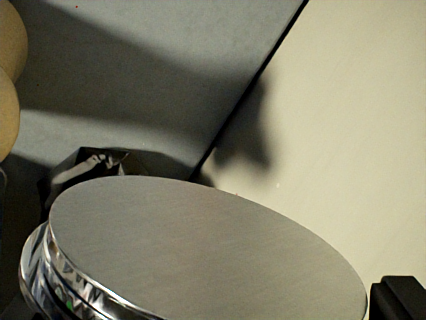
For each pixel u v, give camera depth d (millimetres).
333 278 120
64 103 433
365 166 326
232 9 430
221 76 449
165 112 452
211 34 434
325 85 385
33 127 435
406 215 289
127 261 104
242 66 450
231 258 116
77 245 105
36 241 119
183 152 470
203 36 433
